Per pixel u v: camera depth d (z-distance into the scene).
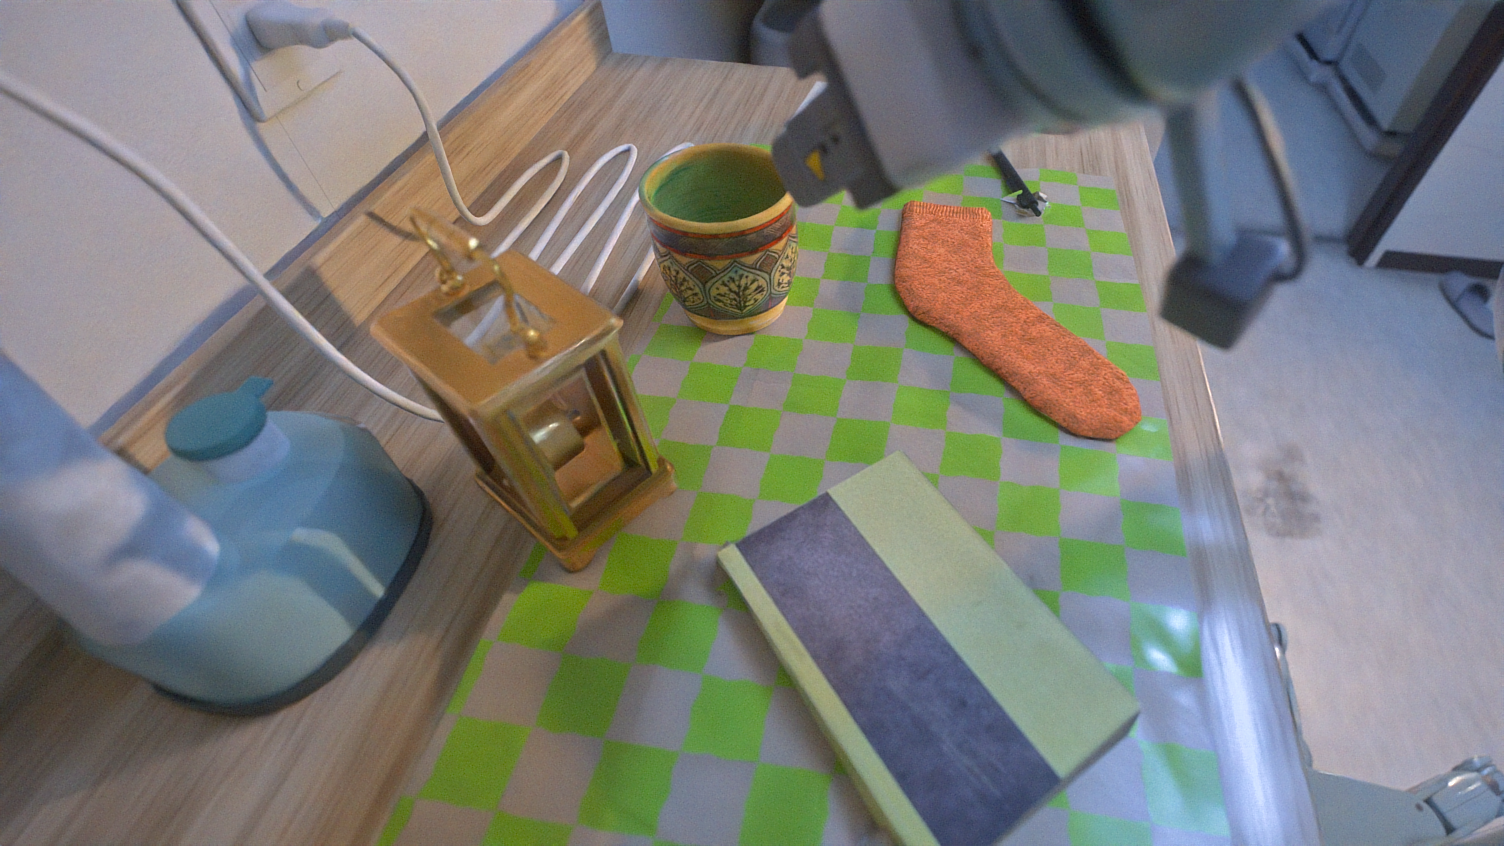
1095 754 0.275
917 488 0.349
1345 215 2.182
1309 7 0.113
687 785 0.275
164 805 0.266
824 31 0.171
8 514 0.203
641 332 0.445
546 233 0.502
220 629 0.251
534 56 0.590
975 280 0.472
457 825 0.264
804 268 0.490
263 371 0.380
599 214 0.522
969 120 0.161
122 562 0.228
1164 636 0.318
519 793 0.271
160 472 0.284
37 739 0.280
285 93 0.391
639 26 0.821
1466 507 1.464
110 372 0.329
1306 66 2.835
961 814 0.254
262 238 0.395
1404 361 1.753
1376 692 1.203
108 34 0.312
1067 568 0.339
